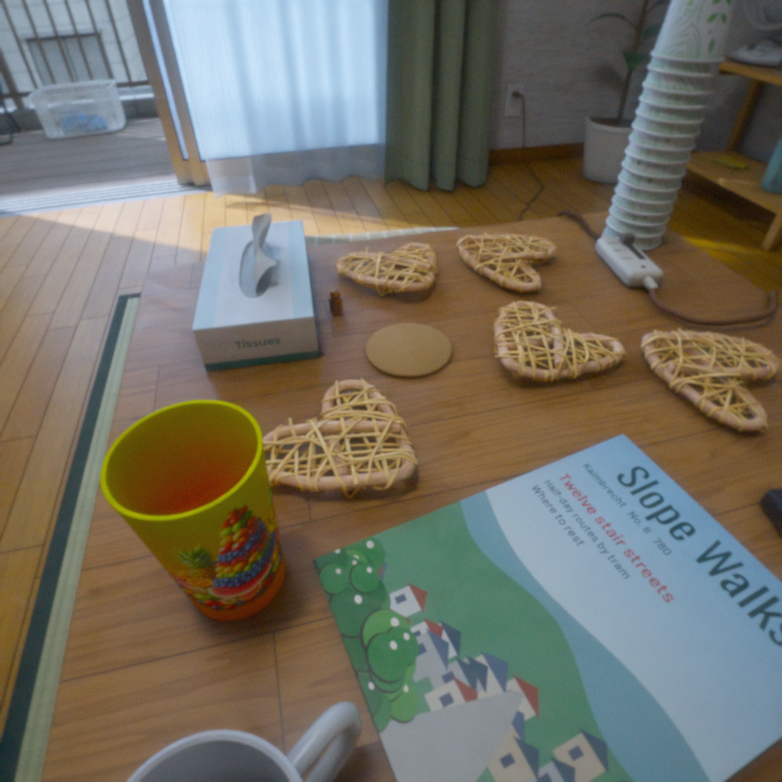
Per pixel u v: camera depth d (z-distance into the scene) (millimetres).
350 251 690
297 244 593
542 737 261
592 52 1953
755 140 1840
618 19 1894
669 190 629
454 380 487
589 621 307
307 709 279
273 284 525
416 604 317
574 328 549
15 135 2686
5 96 2674
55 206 1895
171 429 288
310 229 1688
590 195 1891
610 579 327
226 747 201
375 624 308
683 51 533
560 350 479
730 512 371
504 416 450
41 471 925
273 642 307
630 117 1964
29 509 862
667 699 273
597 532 353
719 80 1935
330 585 327
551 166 2137
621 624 305
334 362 510
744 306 580
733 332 542
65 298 1385
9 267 1530
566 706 272
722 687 277
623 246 647
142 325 564
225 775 226
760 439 425
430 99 1694
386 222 1721
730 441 424
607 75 2026
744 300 590
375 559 340
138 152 2375
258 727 272
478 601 318
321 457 413
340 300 560
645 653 292
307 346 502
